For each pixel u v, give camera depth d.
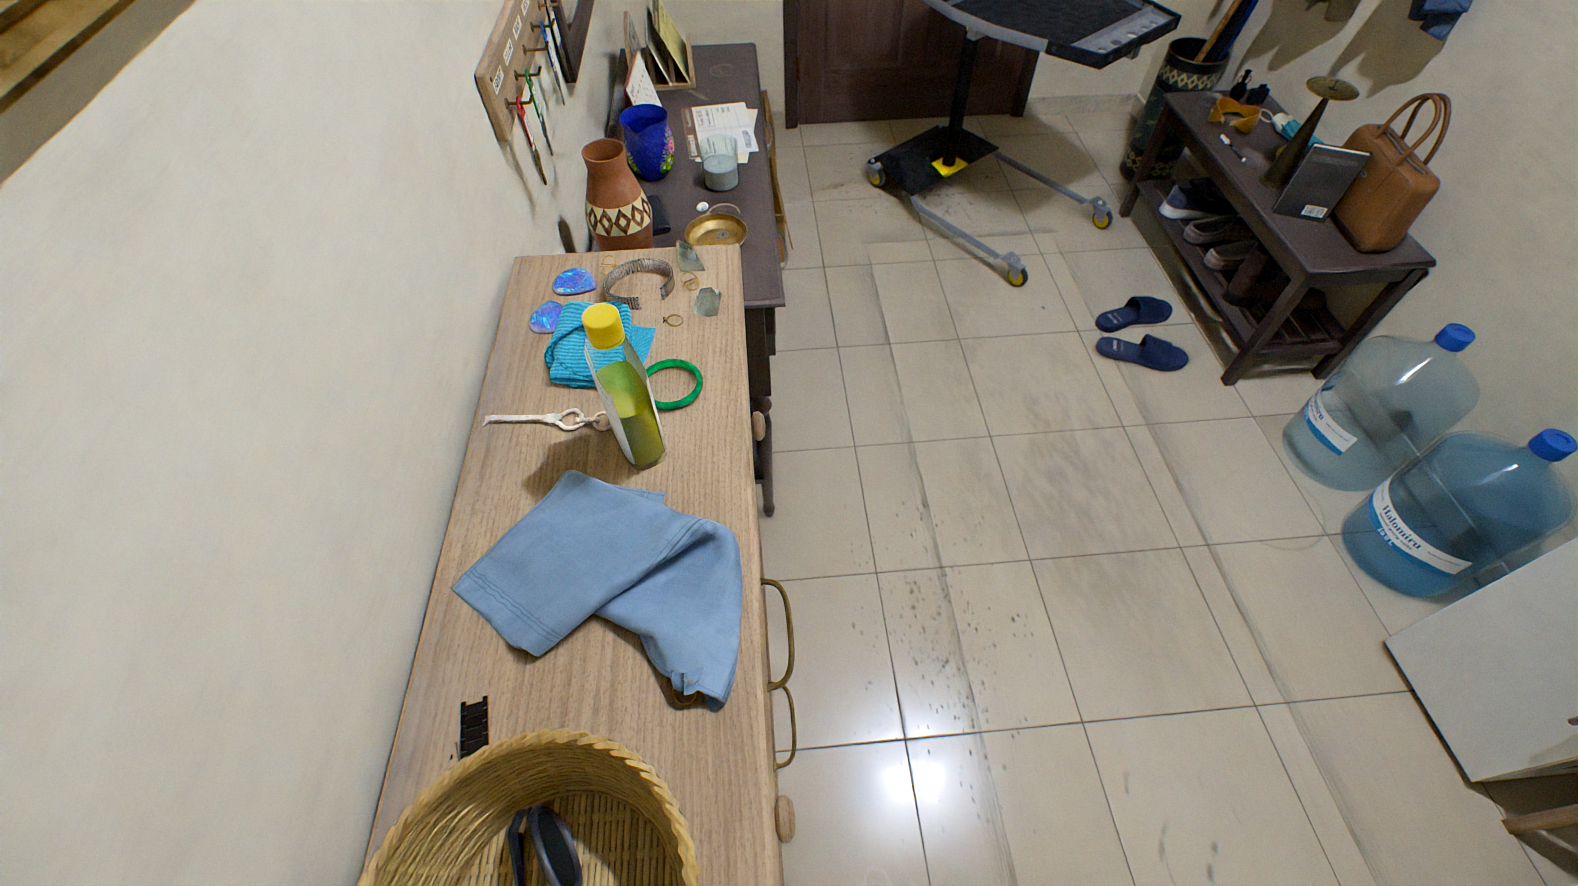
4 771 0.273
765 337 1.311
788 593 1.713
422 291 0.647
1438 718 1.489
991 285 2.402
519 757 0.447
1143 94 3.012
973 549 1.784
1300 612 1.677
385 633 0.544
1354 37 1.967
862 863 1.367
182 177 0.380
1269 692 1.563
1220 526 1.822
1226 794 1.438
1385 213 1.693
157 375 0.355
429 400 0.645
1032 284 2.404
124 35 0.350
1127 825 1.405
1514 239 1.594
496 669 0.546
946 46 2.826
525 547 0.597
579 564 0.583
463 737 0.513
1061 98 3.032
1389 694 1.559
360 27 0.573
